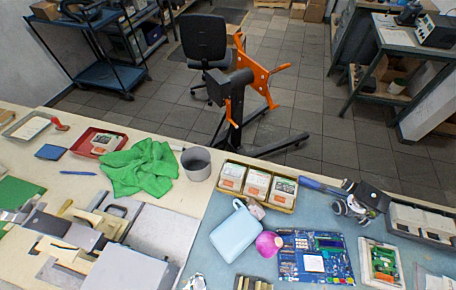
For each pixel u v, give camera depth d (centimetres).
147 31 298.9
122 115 212.1
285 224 58.4
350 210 55.3
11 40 173.6
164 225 56.6
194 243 55.0
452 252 54.4
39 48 194.6
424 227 55.2
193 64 190.5
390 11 191.6
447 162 180.8
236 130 150.8
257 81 117.7
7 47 172.2
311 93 238.7
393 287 48.1
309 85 248.2
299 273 50.0
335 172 172.8
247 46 306.6
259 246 49.7
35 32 181.1
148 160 70.7
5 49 171.3
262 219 59.2
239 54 120.6
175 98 230.0
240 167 62.8
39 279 48.6
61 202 61.8
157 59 280.7
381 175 171.8
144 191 64.3
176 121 207.7
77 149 73.5
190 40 163.6
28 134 77.2
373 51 226.3
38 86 201.4
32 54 190.3
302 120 210.8
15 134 77.1
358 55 234.0
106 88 239.7
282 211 60.2
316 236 55.4
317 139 195.2
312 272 49.5
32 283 49.2
